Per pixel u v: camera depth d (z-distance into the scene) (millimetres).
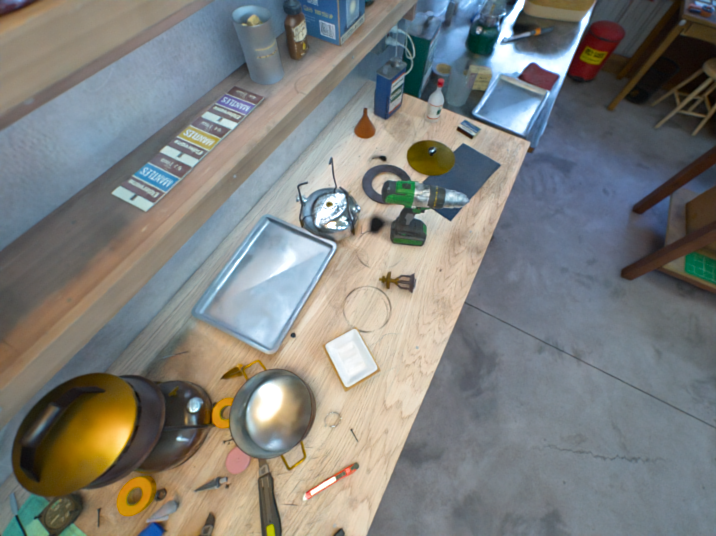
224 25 616
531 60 1546
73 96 459
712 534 1440
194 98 627
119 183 528
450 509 1439
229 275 853
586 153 2545
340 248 912
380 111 1150
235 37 649
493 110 1356
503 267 2030
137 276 472
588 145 2589
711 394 1727
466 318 1861
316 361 765
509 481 1499
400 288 842
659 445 1601
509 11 1749
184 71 585
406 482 1478
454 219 977
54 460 422
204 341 774
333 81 714
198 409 641
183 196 522
